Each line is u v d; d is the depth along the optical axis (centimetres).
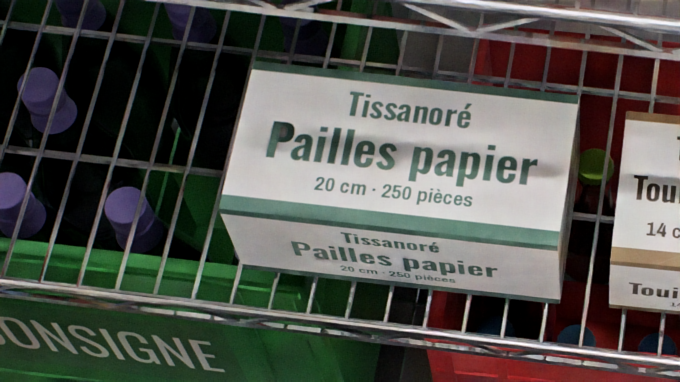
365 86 106.3
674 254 103.1
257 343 126.9
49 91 125.9
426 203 102.8
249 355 130.1
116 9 141.0
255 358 130.5
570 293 147.0
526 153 104.3
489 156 104.2
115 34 118.4
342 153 104.3
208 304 109.2
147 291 121.1
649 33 147.4
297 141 104.6
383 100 105.9
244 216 103.1
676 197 104.8
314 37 130.6
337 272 108.9
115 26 118.3
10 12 118.7
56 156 114.3
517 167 103.9
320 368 130.6
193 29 131.0
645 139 106.5
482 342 108.4
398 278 108.6
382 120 105.3
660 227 103.9
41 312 127.5
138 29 143.4
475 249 103.3
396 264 106.6
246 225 104.2
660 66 136.6
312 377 132.0
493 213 102.5
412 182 103.4
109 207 121.8
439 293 125.6
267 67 106.9
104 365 136.3
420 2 74.0
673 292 105.9
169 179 145.8
